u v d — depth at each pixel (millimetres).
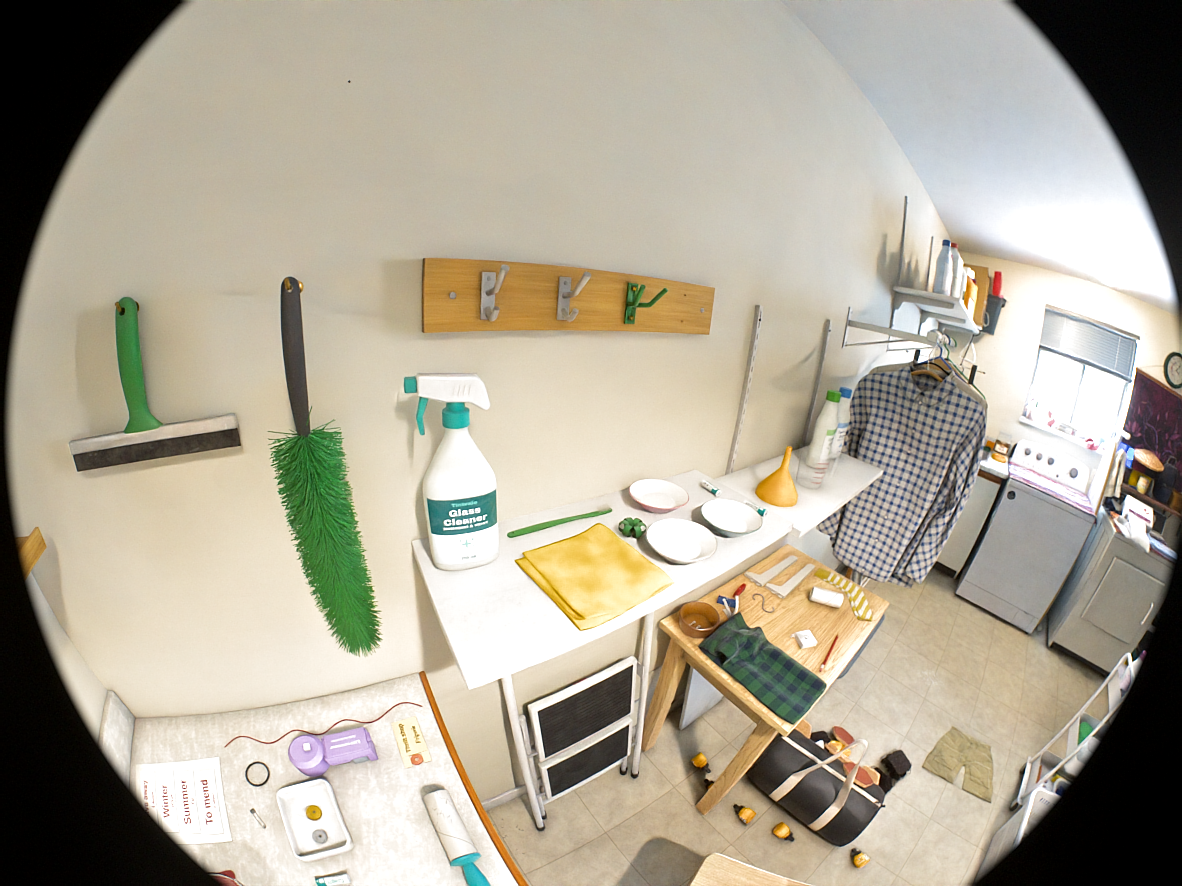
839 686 1426
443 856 302
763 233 749
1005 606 1586
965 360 2107
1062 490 1447
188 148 211
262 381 354
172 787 199
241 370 335
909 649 1570
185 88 173
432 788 399
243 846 191
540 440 603
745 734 1248
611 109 477
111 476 247
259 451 371
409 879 256
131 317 218
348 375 414
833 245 941
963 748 918
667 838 855
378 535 495
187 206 238
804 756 940
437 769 431
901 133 999
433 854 302
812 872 646
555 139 453
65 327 168
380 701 522
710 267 691
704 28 495
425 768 428
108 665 234
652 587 473
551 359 569
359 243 372
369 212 366
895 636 1678
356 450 446
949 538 2084
